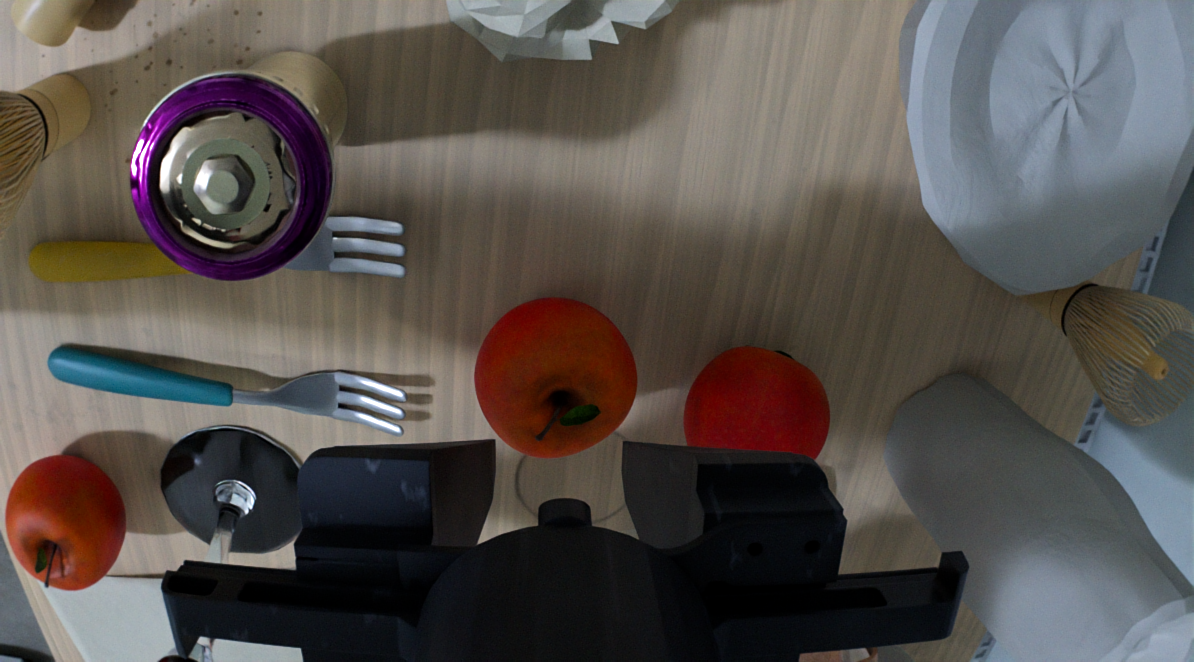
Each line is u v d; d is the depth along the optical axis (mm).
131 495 348
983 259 284
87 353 307
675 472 189
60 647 384
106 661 390
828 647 161
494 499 382
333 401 341
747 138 323
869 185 342
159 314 312
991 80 268
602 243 333
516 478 378
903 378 392
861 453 409
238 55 273
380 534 170
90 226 289
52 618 374
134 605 372
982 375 401
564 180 319
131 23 258
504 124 305
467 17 255
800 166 333
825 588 168
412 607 163
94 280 290
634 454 226
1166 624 237
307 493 167
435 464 175
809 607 168
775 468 171
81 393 320
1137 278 444
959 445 351
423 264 324
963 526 324
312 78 235
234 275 199
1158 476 463
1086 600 259
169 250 192
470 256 326
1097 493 292
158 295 308
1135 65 273
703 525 162
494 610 122
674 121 315
